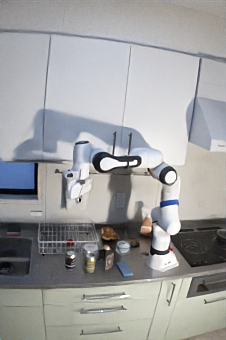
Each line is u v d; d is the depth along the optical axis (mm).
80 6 1274
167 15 1393
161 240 1567
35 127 1388
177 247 1880
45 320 1456
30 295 1374
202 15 1437
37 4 1217
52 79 1335
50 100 1365
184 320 1759
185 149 1643
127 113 1487
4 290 1326
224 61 1560
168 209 1497
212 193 2226
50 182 1856
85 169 1259
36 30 1262
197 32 1464
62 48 1298
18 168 1901
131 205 2067
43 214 1915
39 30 1265
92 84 1393
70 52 1314
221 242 1924
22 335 1459
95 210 2005
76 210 1968
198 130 1518
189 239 2007
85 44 1319
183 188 2136
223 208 2311
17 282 1334
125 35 1379
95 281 1442
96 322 1553
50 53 1291
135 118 1507
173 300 1651
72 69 1344
